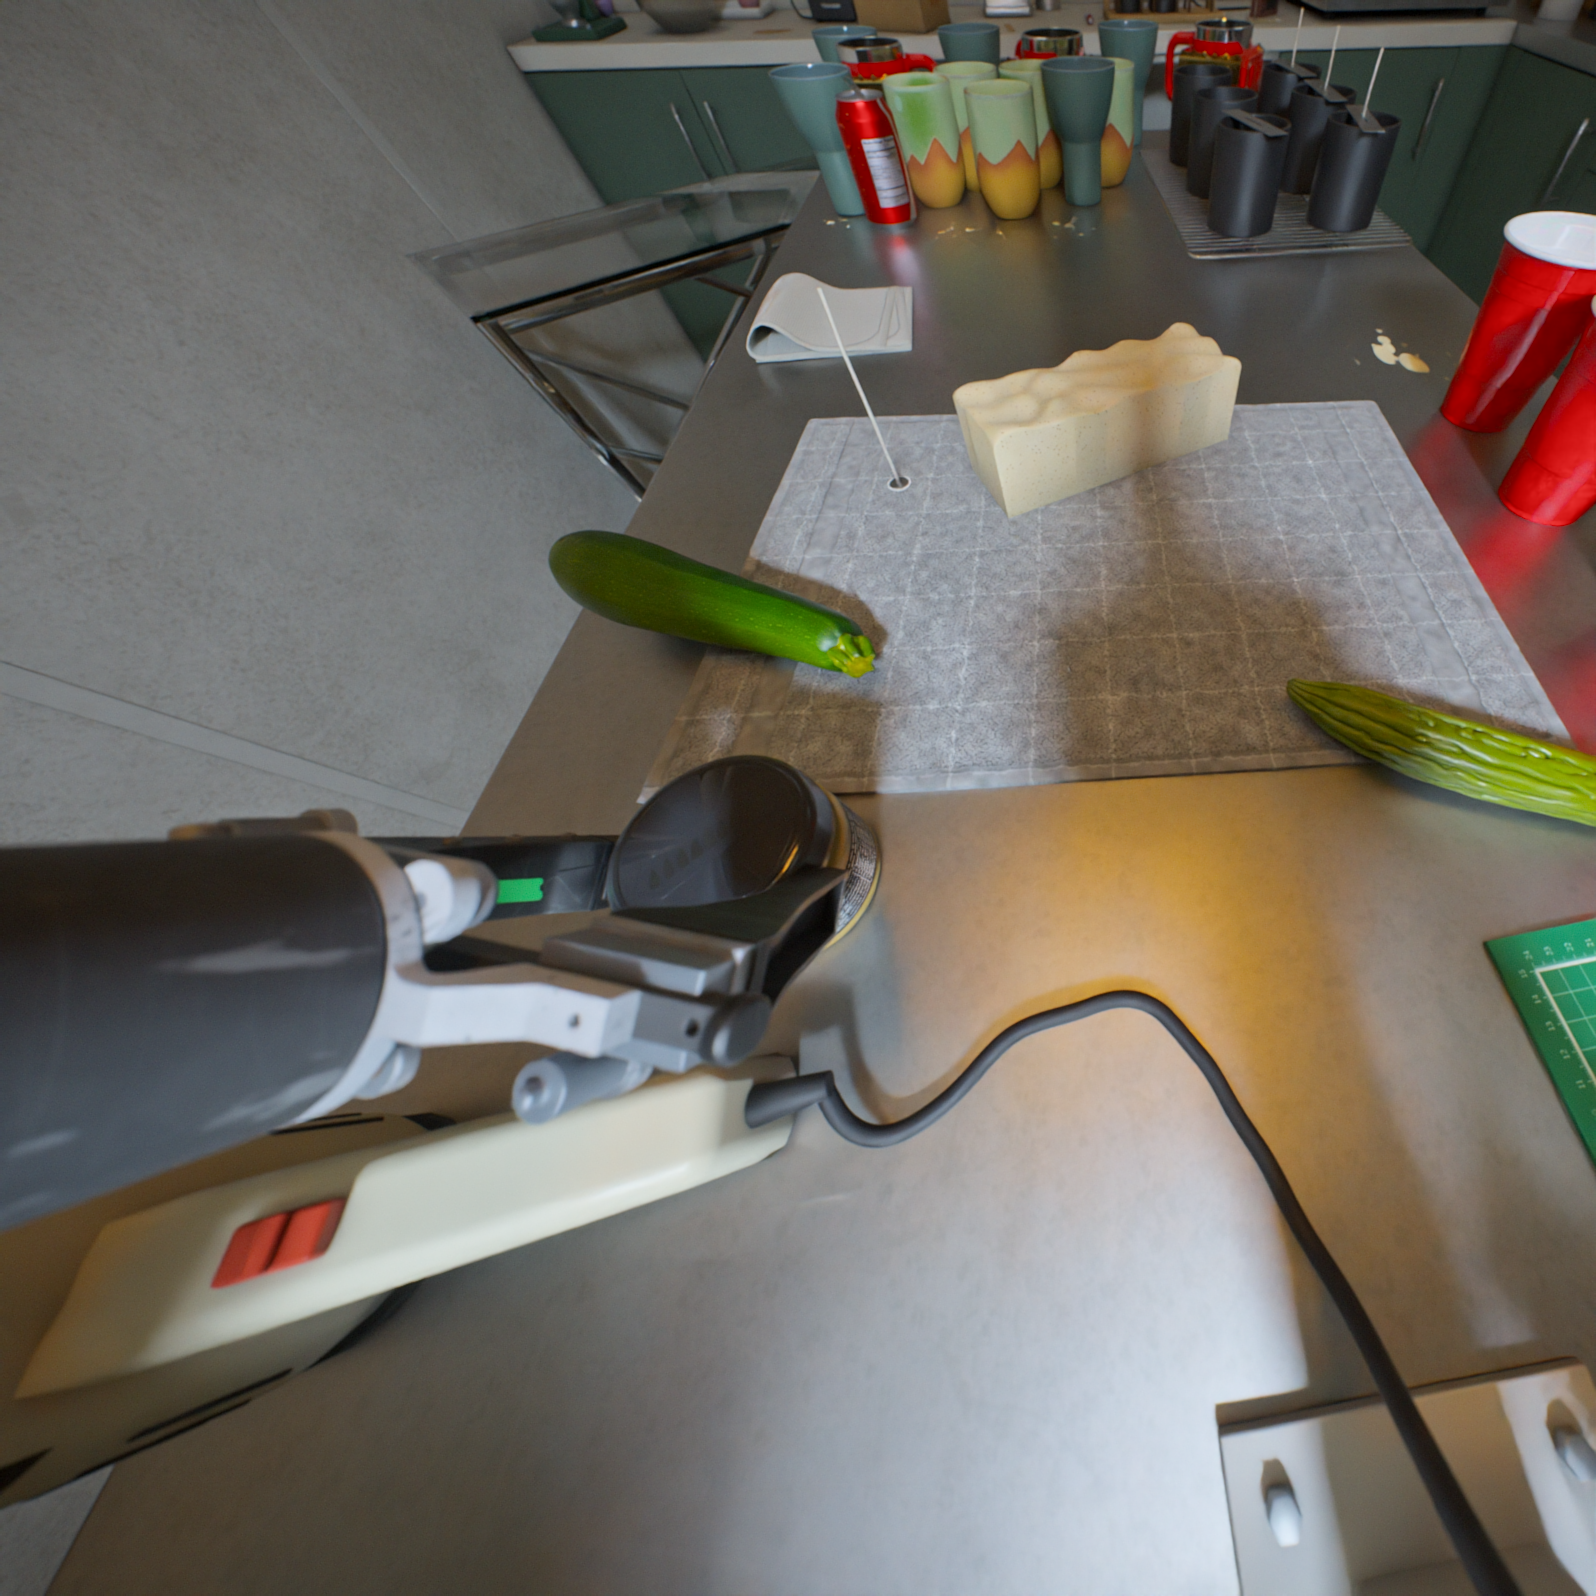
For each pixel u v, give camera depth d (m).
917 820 0.259
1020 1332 0.169
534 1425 0.159
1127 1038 0.211
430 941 0.103
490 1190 0.139
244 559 0.818
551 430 1.340
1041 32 0.738
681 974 0.106
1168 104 1.913
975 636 0.315
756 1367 0.165
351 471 0.953
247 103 0.874
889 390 0.468
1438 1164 0.191
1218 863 0.248
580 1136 0.149
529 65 1.354
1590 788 0.232
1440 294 0.568
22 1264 0.111
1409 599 0.330
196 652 0.765
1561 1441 0.152
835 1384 0.163
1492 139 1.624
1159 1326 0.170
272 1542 0.148
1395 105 1.610
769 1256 0.178
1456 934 0.231
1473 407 0.418
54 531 0.667
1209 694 0.293
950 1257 0.178
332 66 0.988
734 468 0.408
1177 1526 0.149
